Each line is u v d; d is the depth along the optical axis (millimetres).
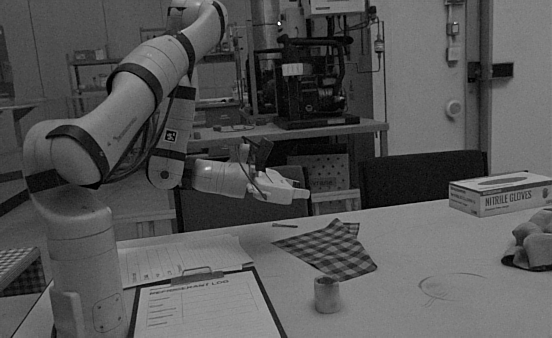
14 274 1020
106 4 7442
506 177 1242
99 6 7346
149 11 8118
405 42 3224
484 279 810
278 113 3333
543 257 823
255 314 738
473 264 874
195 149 6041
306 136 2840
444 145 3401
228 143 2773
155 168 933
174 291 843
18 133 4965
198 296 816
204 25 870
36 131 628
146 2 8057
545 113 3327
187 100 943
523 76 3251
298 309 753
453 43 3279
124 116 679
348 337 662
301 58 3291
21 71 6445
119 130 667
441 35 3256
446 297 756
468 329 660
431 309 722
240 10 10021
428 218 1161
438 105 3341
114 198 4894
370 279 843
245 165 1003
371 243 1020
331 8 2938
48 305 834
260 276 891
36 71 6609
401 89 3278
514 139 3324
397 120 3312
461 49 3296
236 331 692
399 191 1564
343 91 3052
